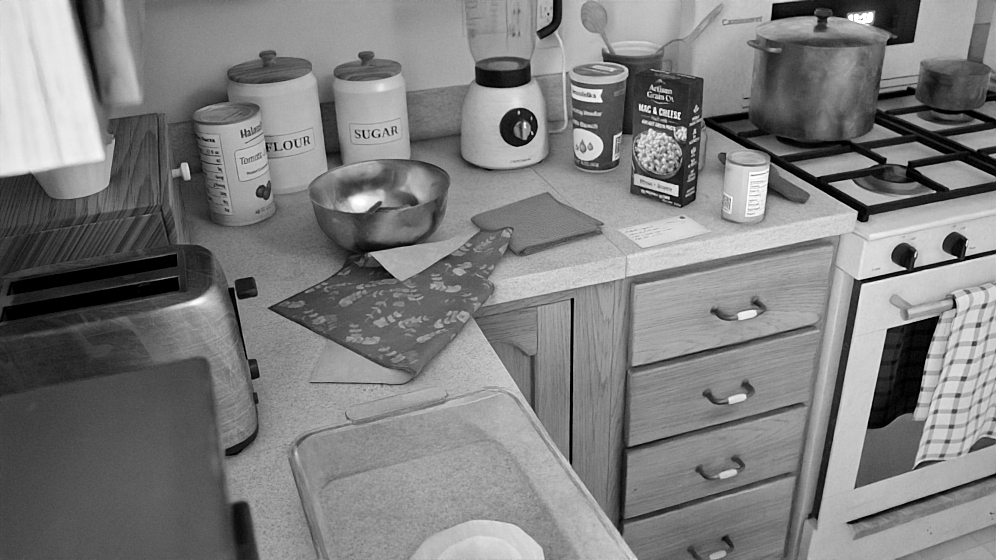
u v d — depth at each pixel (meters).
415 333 1.159
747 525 1.742
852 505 1.749
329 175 1.418
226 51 1.643
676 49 1.948
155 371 0.513
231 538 0.401
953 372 1.574
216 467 0.438
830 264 1.509
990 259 1.568
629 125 1.806
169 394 0.493
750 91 1.945
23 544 0.392
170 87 1.638
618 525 1.649
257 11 1.631
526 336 1.393
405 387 1.058
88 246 1.078
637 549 1.664
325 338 1.161
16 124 0.410
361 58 1.617
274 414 1.018
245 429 0.949
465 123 1.654
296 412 1.021
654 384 1.495
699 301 1.447
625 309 1.431
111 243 1.086
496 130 1.618
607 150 1.614
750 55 1.905
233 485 0.913
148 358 0.863
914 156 1.756
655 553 1.687
